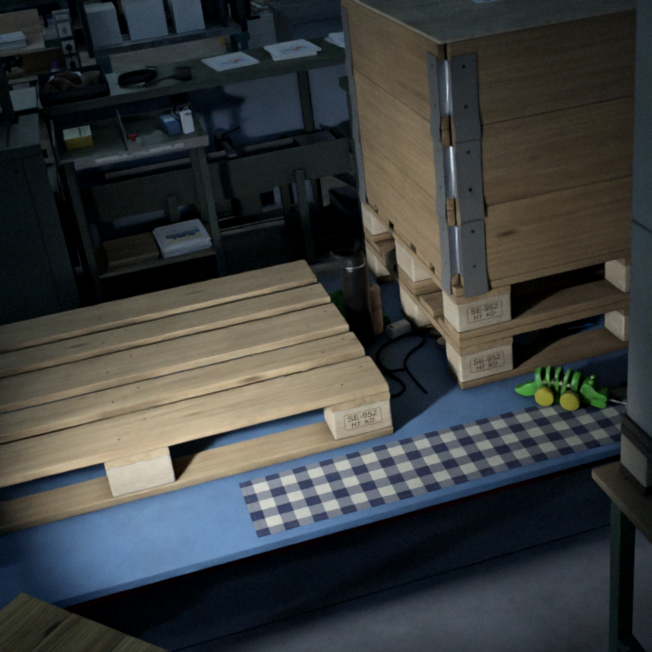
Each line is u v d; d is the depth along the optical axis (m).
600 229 2.484
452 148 2.295
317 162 4.556
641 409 2.017
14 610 1.683
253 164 4.476
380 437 2.430
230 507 2.252
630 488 2.102
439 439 2.394
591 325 2.788
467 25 2.264
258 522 2.193
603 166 2.410
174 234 4.266
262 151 4.681
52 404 2.454
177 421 2.322
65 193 4.763
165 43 5.842
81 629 1.626
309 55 4.512
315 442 2.402
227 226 5.064
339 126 4.880
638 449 2.054
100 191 4.337
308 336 2.633
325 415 2.455
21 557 2.178
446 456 2.331
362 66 2.784
